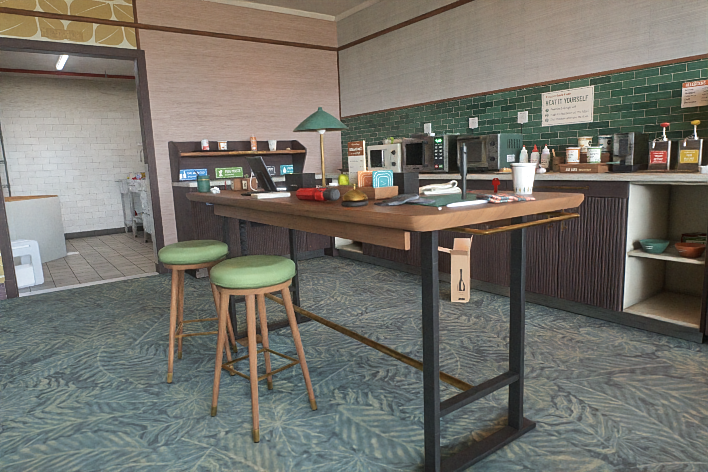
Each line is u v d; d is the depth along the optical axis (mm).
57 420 2019
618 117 3209
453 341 2712
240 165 5140
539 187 3059
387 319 3133
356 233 1598
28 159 7156
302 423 1921
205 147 4643
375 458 1675
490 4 3921
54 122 7300
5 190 7031
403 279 4158
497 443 1696
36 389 2318
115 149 7837
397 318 3145
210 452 1750
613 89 3212
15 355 2768
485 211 1309
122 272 4920
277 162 5393
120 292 4112
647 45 3019
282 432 1863
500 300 3440
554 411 1930
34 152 7191
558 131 3570
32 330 3201
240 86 5070
